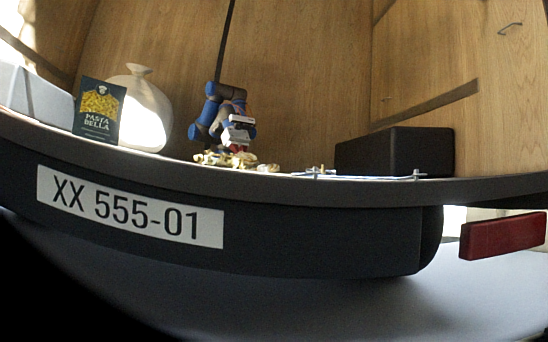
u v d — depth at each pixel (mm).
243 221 496
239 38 2147
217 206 499
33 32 1257
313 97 2082
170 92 1873
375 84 2126
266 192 493
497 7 1126
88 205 419
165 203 470
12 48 1079
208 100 1501
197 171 482
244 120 1257
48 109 1093
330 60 2224
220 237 464
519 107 913
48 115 1088
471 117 1125
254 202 521
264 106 1982
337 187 524
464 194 560
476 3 1255
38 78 1031
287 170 1826
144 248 415
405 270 502
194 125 1477
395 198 534
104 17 1963
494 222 545
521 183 591
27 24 1199
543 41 885
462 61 1267
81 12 1772
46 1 1357
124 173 443
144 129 1377
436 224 1063
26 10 1182
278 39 2208
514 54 994
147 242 423
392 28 2040
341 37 2318
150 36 1998
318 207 542
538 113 833
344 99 2121
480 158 1010
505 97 985
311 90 2100
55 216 383
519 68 957
